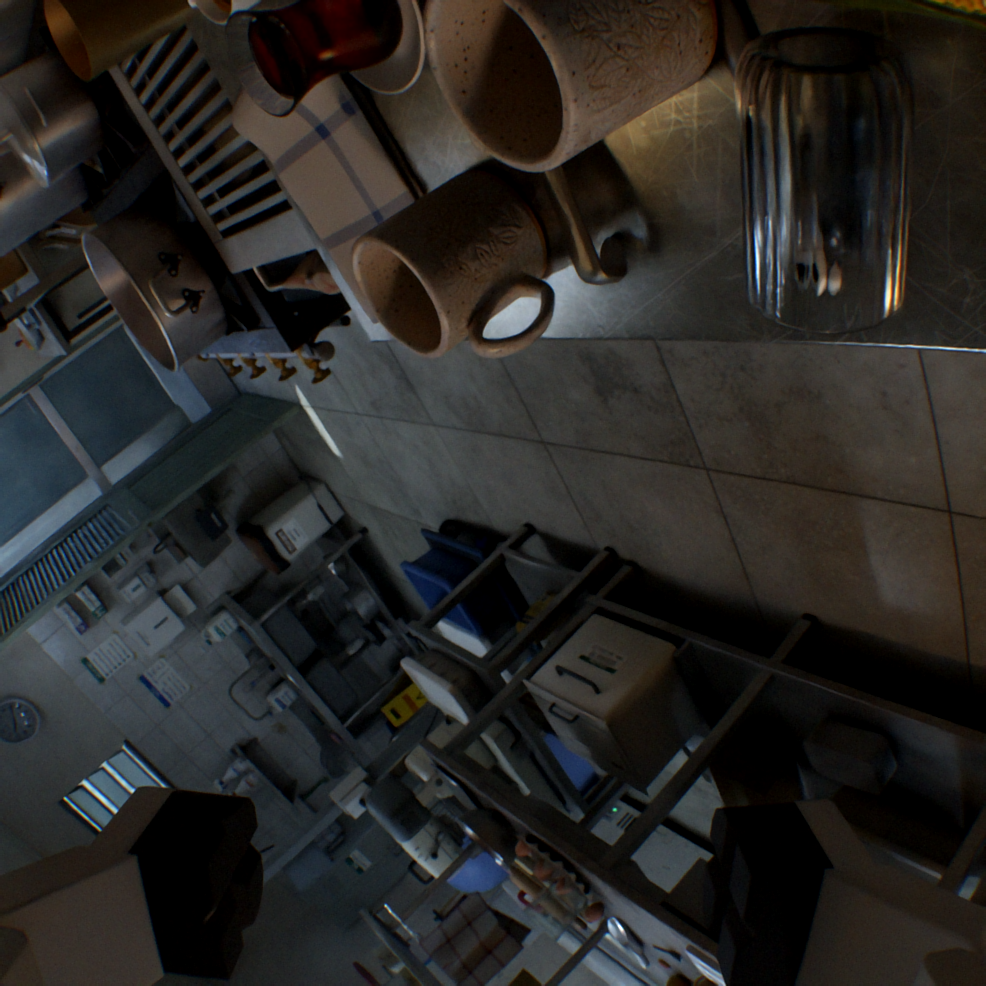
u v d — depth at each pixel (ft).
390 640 17.262
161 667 15.656
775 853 0.264
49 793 14.607
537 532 9.906
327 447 14.142
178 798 0.300
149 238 3.897
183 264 3.961
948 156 0.838
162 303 3.833
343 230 1.958
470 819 6.593
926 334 1.036
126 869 0.255
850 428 5.064
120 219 3.966
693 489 6.891
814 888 0.253
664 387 6.290
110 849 0.260
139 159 4.002
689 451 6.587
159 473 14.319
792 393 5.277
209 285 4.077
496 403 8.528
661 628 7.476
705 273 1.292
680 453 6.699
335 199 1.904
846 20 0.817
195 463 13.755
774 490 6.076
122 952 0.252
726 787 7.557
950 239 0.912
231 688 16.225
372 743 18.819
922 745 5.422
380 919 7.340
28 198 4.473
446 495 11.368
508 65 1.057
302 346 4.541
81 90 3.594
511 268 1.502
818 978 0.250
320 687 15.698
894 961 0.220
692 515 7.160
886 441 4.884
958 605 5.239
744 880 0.261
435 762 7.481
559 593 8.496
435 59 0.993
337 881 17.029
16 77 3.468
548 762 8.612
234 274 4.055
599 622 7.917
